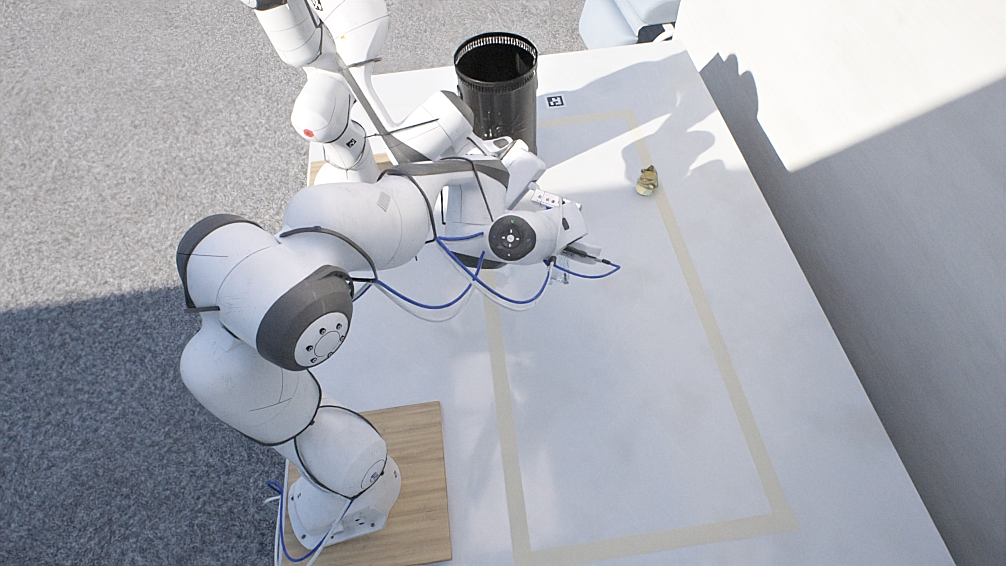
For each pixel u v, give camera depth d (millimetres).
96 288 2416
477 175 871
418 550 1088
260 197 2674
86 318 2335
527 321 1376
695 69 1881
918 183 1292
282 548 1099
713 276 1429
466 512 1139
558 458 1192
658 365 1301
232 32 3425
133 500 1926
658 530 1109
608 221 1538
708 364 1298
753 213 1537
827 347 1312
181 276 627
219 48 3339
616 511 1131
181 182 2745
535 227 859
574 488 1158
